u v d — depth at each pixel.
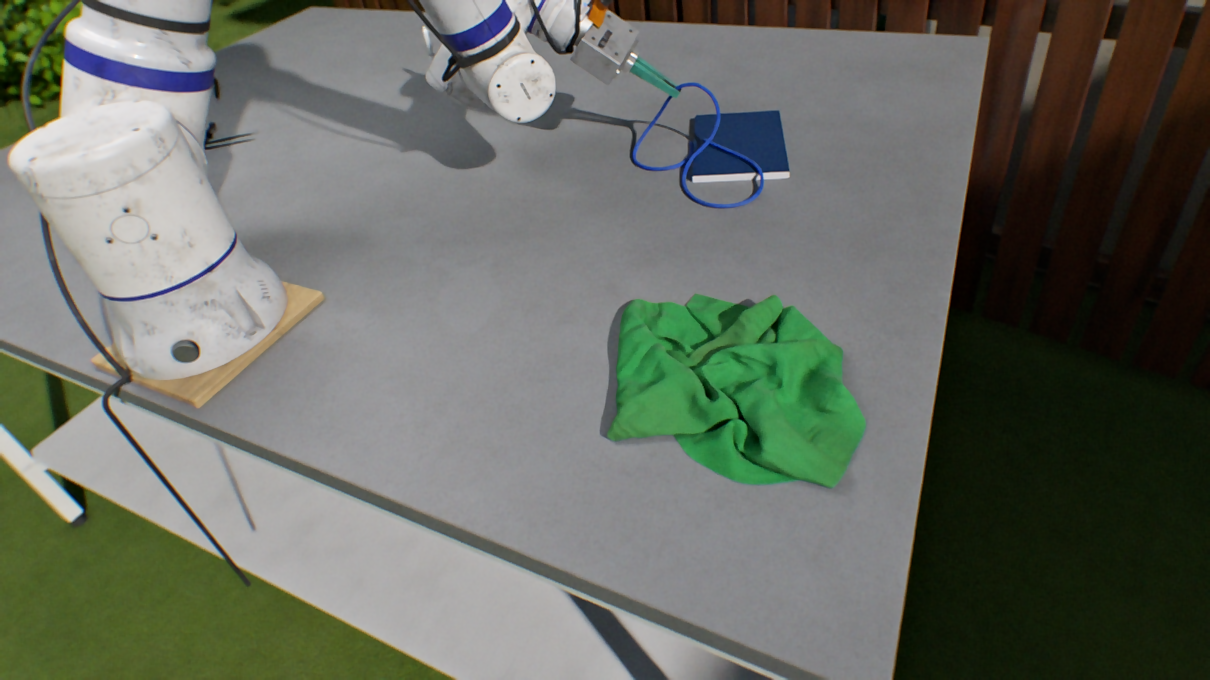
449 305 0.919
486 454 0.718
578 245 0.995
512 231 1.043
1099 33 1.394
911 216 0.961
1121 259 1.597
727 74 1.411
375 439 0.751
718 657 1.130
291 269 1.028
